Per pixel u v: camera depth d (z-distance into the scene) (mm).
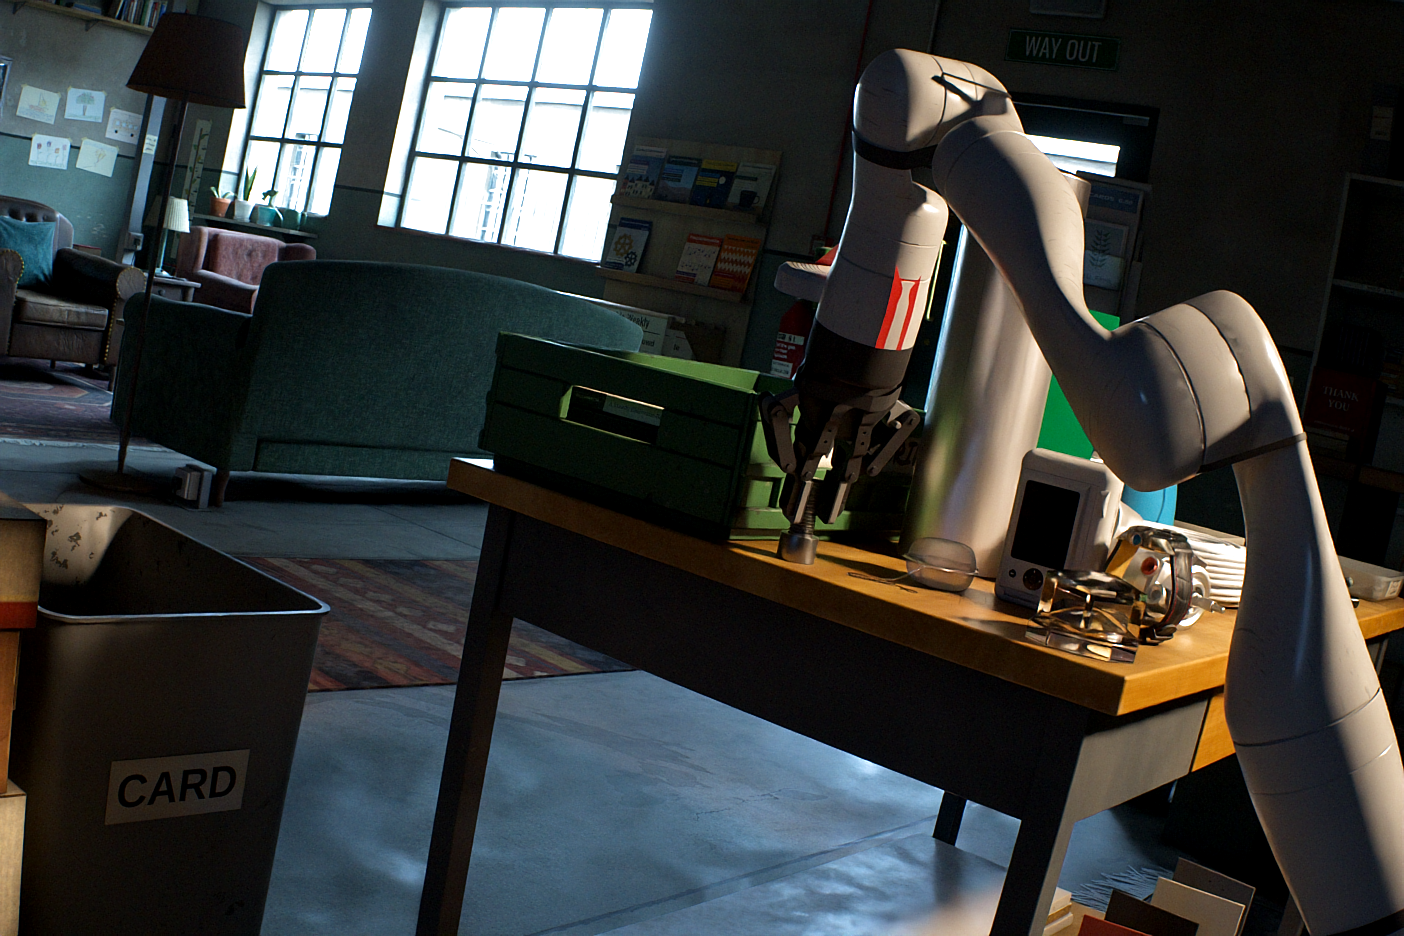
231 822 1495
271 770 1521
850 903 1790
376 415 5082
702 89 6901
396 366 5068
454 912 1379
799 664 1125
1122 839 3092
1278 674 743
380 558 4507
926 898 1852
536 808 2633
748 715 3572
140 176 7625
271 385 4699
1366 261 4910
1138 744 1081
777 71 6627
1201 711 1195
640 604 1226
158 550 1762
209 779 1458
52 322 6605
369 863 2221
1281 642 746
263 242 8294
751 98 6716
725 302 6745
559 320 5570
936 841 2091
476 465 1309
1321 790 733
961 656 999
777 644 1138
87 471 4740
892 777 3272
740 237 6700
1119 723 1034
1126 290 3259
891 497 1333
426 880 1376
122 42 9454
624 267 7071
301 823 2316
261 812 1525
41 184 9256
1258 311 5190
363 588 4045
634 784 2883
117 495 4572
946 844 2085
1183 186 5389
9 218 6950
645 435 1261
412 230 8133
